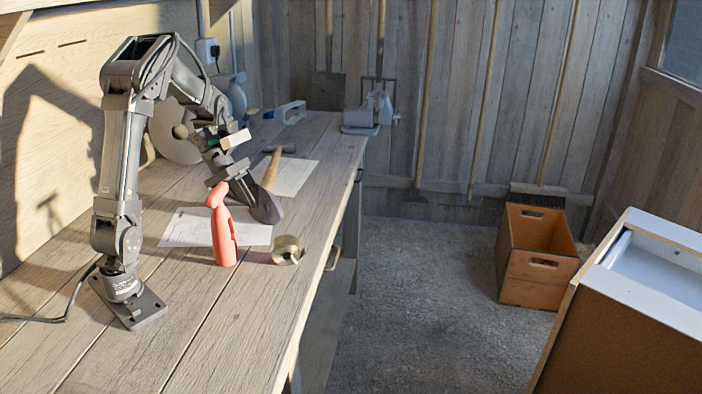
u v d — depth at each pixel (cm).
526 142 227.9
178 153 109.6
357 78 225.3
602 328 83.6
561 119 218.6
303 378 131.6
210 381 54.7
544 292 187.7
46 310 63.8
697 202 147.2
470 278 214.8
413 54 214.8
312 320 155.4
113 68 60.9
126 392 51.7
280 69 228.8
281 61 226.6
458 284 210.4
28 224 76.3
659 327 73.9
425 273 217.9
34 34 71.7
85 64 88.0
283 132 145.4
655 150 181.3
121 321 62.4
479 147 218.6
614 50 196.8
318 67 225.4
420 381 157.2
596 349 86.1
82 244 81.7
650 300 79.3
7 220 70.8
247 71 204.9
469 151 235.7
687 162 155.6
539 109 218.1
